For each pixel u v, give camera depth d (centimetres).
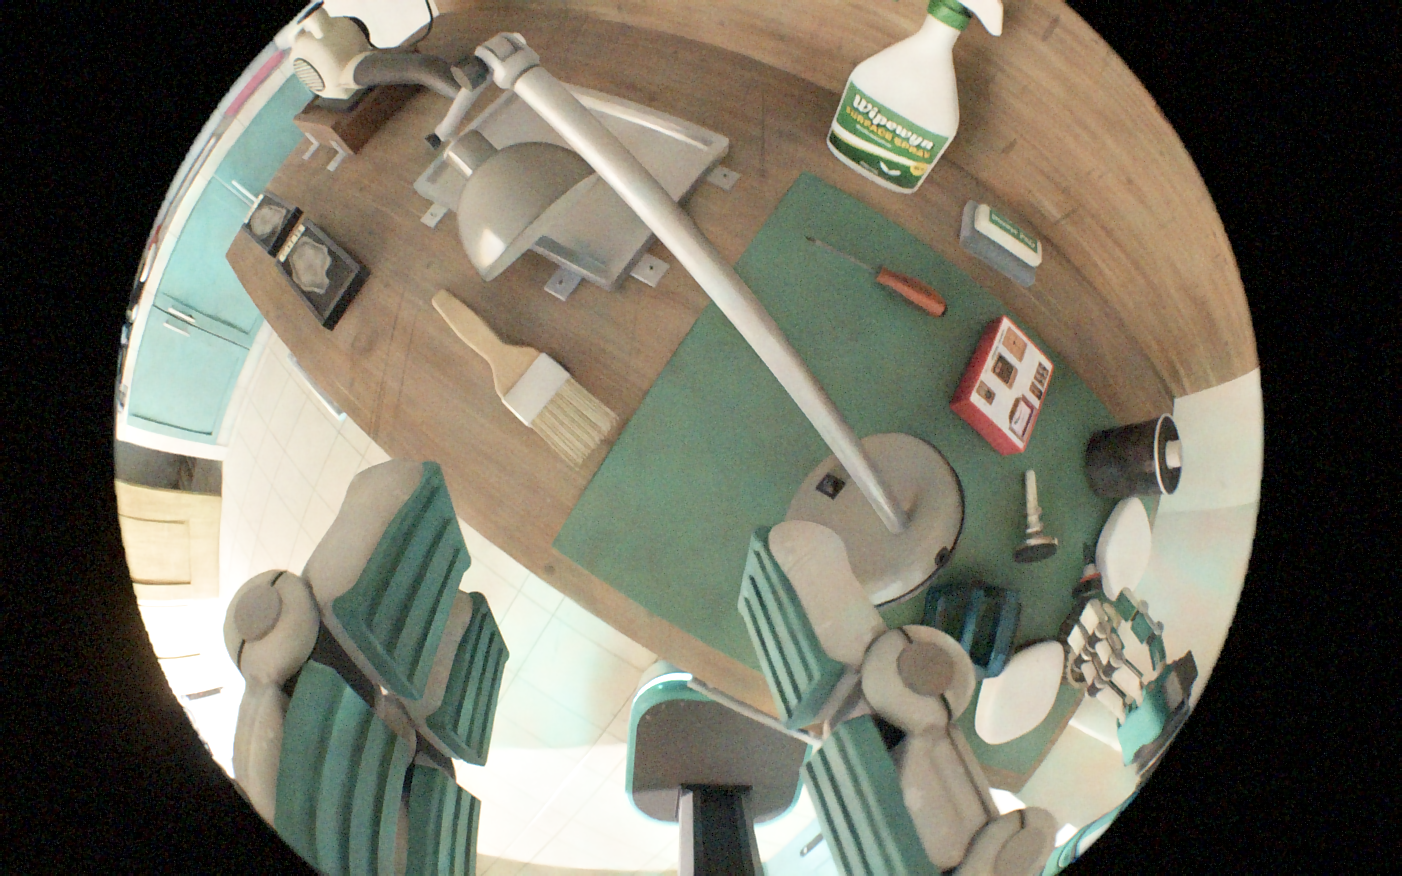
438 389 36.8
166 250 43.6
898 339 36.9
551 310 37.7
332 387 36.9
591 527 35.0
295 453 120.0
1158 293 29.0
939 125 28.1
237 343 107.1
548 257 37.6
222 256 79.2
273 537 115.9
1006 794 56.1
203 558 101.4
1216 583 28.5
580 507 35.2
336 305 36.1
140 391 51.6
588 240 38.0
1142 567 30.7
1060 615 33.5
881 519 26.1
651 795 83.8
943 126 28.1
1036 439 35.8
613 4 40.1
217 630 104.4
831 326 37.0
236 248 40.2
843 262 37.8
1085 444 35.8
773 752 85.4
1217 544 33.1
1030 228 39.4
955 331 37.1
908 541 23.6
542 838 103.6
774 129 40.4
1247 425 19.3
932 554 22.7
